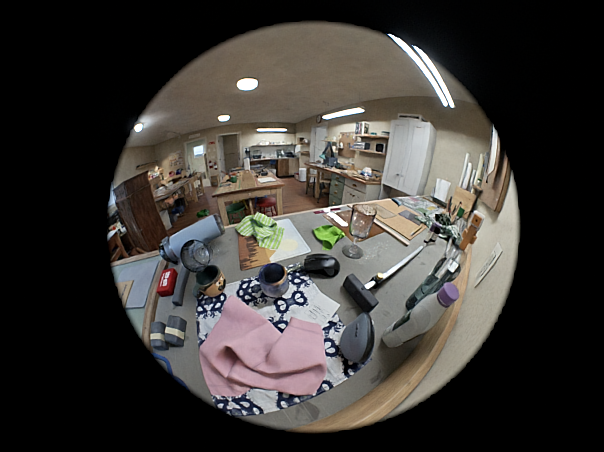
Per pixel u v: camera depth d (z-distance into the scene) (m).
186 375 0.070
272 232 0.496
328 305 0.278
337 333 0.221
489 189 0.278
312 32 0.316
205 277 0.269
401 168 1.508
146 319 0.127
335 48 0.535
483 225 0.297
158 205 2.376
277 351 0.160
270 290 0.254
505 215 0.107
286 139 5.056
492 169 0.168
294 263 0.388
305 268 0.350
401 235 0.548
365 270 0.376
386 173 1.753
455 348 0.071
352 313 0.262
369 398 0.084
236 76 0.899
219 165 4.291
